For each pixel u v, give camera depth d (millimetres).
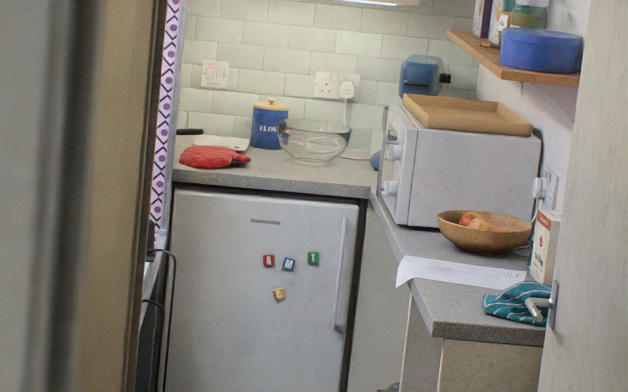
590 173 3206
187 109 5542
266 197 4998
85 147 807
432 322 3563
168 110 4587
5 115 744
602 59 3198
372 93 5563
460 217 4369
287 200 4996
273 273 5034
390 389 4860
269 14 5493
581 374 3111
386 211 4649
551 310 3437
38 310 776
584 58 3375
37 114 747
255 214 4994
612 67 3101
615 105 3044
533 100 4623
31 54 741
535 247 4041
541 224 4004
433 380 4182
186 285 5027
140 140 2397
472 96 5583
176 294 5031
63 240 815
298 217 5003
